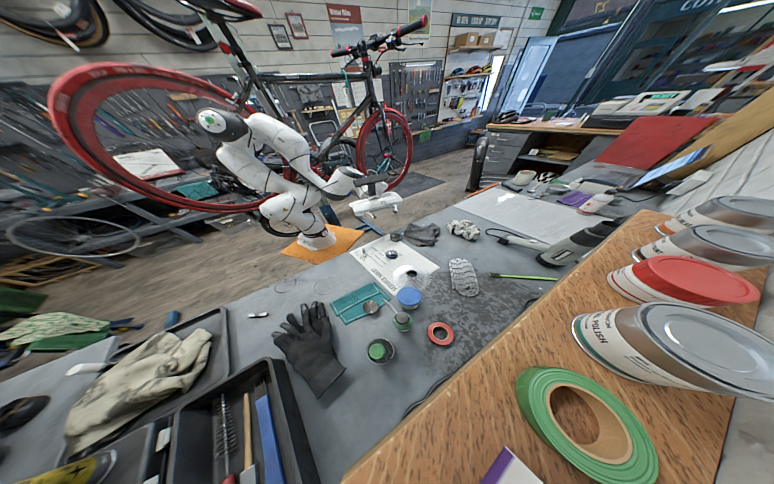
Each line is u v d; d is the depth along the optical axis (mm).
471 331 434
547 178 1852
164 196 742
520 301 480
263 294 577
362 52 788
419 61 2538
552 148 1936
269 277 1715
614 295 181
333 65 2105
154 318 1479
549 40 3228
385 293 535
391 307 380
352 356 416
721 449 105
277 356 431
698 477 99
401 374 381
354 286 568
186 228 2535
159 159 1826
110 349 500
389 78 2509
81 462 257
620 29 2793
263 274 1753
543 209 791
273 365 365
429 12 2214
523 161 2041
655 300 160
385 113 1055
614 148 1141
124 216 2014
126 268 2023
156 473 276
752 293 134
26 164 1526
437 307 489
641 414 118
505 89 3806
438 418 126
